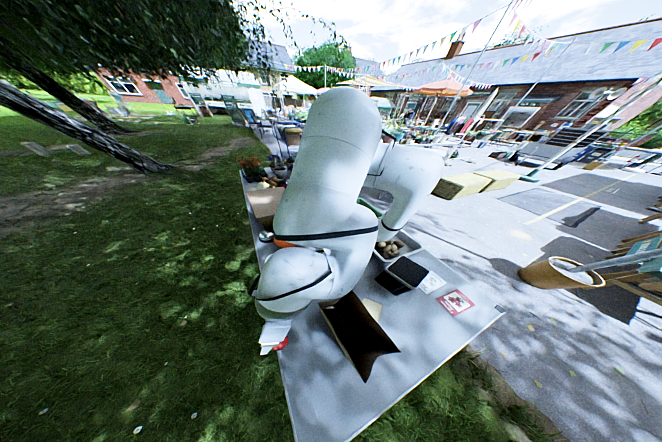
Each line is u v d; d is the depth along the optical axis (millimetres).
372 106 118
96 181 2167
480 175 2604
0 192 1810
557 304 1132
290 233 138
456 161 4477
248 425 627
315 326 399
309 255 171
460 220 1959
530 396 744
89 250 1247
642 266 1042
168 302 975
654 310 1143
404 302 464
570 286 1070
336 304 443
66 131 1634
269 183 984
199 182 2346
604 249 1677
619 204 2701
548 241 1728
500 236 1745
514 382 780
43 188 1937
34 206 1645
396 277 402
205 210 1783
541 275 1162
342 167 124
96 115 4095
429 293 492
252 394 693
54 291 984
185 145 3990
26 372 703
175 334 848
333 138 118
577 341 946
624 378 820
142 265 1170
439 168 185
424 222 1872
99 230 1429
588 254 1595
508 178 2576
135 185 2147
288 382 316
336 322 406
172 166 2692
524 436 648
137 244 1327
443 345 383
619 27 6860
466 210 2178
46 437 577
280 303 158
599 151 5218
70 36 852
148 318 900
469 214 2094
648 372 847
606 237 1863
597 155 5277
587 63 6659
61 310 904
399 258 450
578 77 6515
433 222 1884
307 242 147
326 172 123
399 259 447
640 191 3350
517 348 898
